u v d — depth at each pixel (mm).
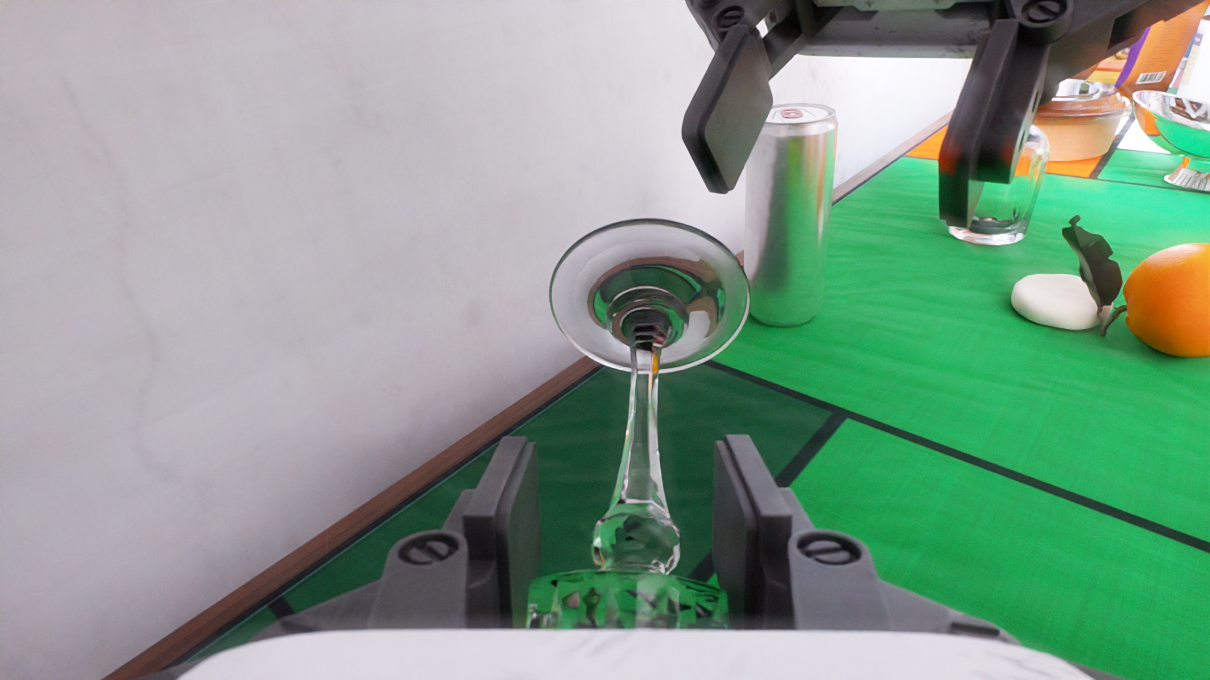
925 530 299
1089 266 412
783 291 443
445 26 395
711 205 679
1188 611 250
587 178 529
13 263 276
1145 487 306
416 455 481
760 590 103
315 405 407
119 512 338
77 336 302
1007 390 378
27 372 291
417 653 65
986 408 367
